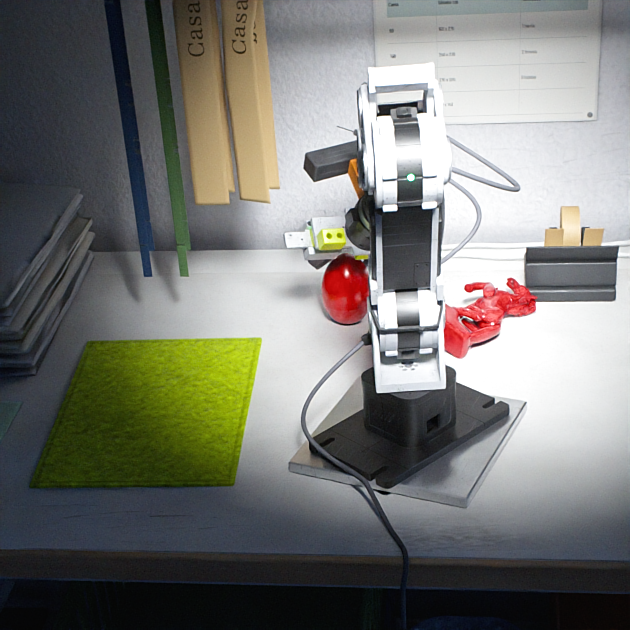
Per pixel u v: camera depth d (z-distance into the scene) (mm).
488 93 1913
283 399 1697
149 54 1951
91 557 1457
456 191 2002
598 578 1382
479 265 1969
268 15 1898
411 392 1514
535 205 1998
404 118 1319
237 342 1822
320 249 1707
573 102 1904
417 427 1525
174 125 1754
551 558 1393
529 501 1478
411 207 1370
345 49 1909
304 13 1889
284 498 1518
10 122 2036
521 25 1856
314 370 1752
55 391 1758
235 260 2046
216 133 1715
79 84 1989
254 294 1947
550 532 1430
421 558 1410
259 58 1700
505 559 1400
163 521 1499
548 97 1905
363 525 1465
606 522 1437
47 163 2064
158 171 2047
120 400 1718
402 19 1873
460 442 1552
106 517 1514
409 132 1296
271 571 1434
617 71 1876
